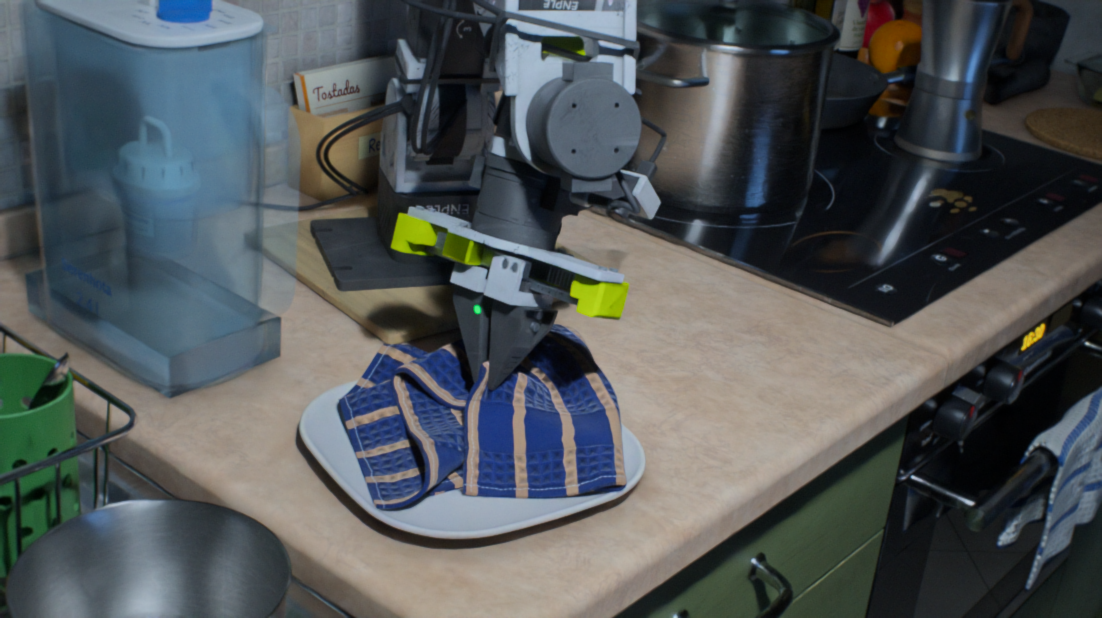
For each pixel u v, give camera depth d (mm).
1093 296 1450
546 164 840
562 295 862
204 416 942
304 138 1293
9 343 1013
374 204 1309
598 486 863
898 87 1842
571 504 861
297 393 980
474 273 888
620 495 873
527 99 828
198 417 940
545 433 893
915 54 1830
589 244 1267
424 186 1134
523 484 873
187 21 887
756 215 1355
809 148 1367
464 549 832
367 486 860
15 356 819
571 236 1280
